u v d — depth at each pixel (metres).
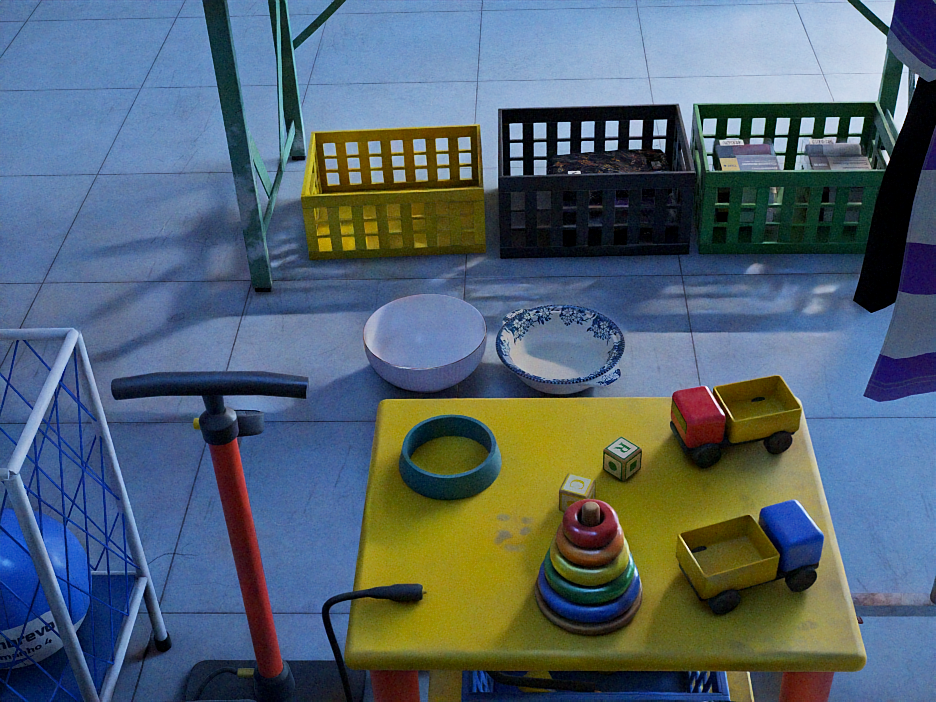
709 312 2.565
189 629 1.984
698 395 1.524
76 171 3.105
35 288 2.723
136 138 3.222
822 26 3.573
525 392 2.395
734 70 3.385
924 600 1.849
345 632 1.968
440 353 2.476
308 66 3.503
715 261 2.703
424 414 1.626
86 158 3.153
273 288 2.689
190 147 3.175
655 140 3.112
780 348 2.467
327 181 2.958
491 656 1.329
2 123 3.313
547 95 3.316
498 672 1.535
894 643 1.911
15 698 1.687
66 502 2.214
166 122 3.282
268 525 2.152
